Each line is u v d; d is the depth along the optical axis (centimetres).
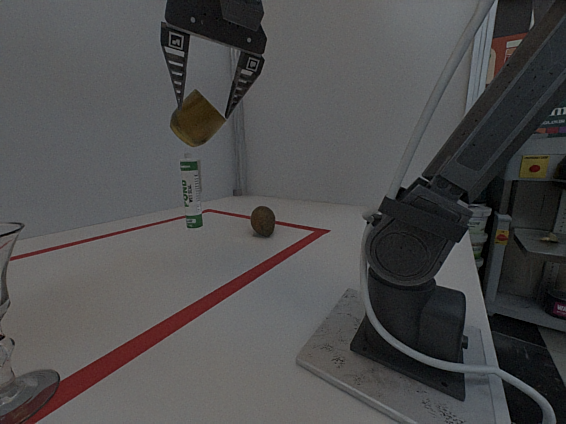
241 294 38.4
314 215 86.7
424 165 84.5
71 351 27.8
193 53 105.7
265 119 121.2
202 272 46.1
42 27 67.2
